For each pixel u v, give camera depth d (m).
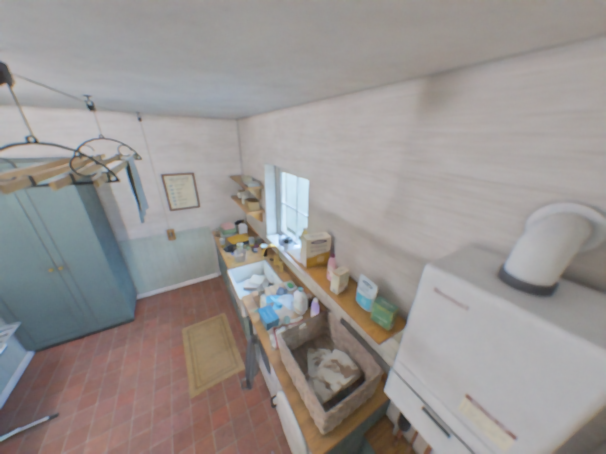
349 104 1.200
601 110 0.516
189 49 0.615
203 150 2.992
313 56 0.650
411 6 0.396
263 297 2.007
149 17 0.450
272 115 2.071
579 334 0.434
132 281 3.149
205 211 3.314
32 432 1.800
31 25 0.494
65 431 1.808
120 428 1.832
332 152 1.408
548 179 0.611
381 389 1.333
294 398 1.279
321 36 0.520
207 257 3.606
